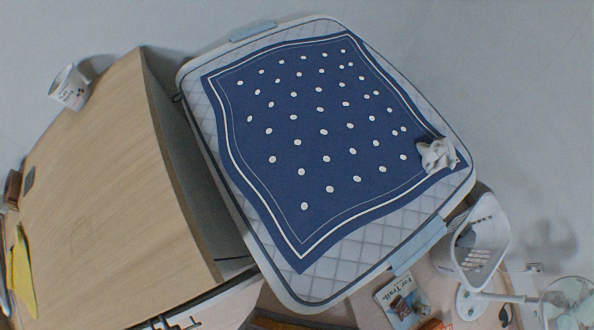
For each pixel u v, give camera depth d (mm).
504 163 680
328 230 246
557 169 399
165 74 399
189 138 471
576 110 233
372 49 346
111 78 262
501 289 832
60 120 242
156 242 182
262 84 313
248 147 279
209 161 281
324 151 277
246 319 687
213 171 277
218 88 312
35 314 121
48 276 154
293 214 252
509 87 499
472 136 806
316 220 250
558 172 397
